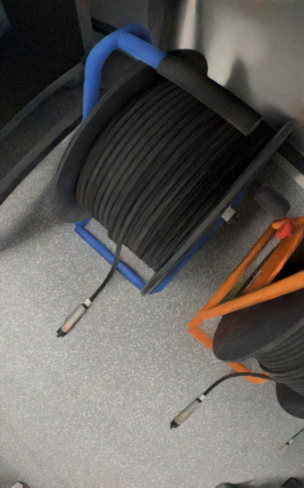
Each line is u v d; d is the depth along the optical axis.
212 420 0.662
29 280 0.688
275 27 0.403
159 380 0.672
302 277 0.328
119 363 0.673
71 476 0.616
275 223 0.689
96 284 0.696
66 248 0.703
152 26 0.522
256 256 0.707
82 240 0.708
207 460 0.644
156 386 0.669
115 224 0.440
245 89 0.623
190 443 0.650
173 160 0.356
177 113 0.368
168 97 0.370
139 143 0.370
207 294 0.705
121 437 0.645
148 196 0.376
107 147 0.383
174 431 0.654
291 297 0.389
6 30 0.351
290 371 0.402
